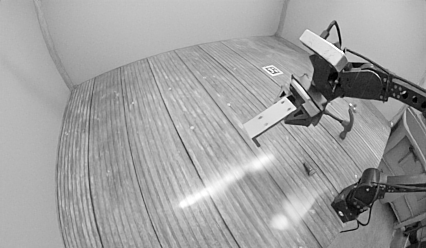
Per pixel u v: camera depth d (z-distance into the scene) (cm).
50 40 41.5
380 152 50.4
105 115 58.0
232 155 49.5
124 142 50.3
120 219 34.3
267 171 46.2
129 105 61.9
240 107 63.1
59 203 32.0
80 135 50.7
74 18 44.9
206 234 34.5
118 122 55.8
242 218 37.4
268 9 102.9
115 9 56.9
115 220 33.8
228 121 58.2
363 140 54.8
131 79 74.3
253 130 29.9
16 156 18.0
